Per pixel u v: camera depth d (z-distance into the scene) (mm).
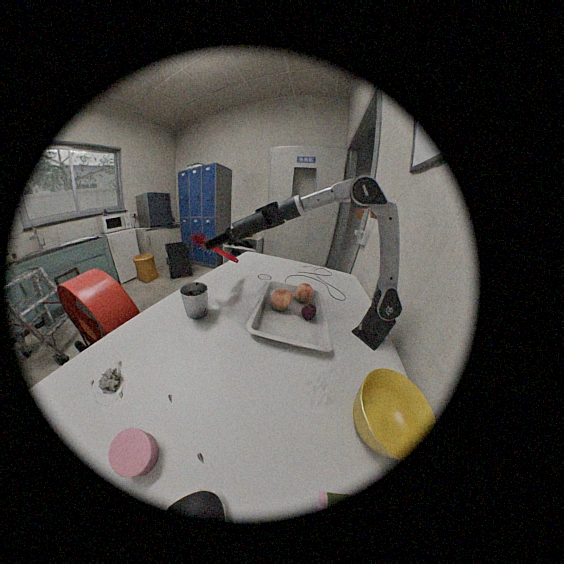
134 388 195
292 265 827
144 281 1980
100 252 1433
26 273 531
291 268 781
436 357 153
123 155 1527
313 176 1648
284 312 433
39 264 785
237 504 74
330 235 1734
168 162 2323
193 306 358
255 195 2149
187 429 156
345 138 1199
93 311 493
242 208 2347
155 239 2338
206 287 388
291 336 345
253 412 189
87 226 1476
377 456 96
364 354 279
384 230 224
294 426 166
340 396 200
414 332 242
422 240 257
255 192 2125
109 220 1519
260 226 382
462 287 125
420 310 239
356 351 291
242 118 1586
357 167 1316
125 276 1916
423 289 241
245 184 2129
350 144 1057
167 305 431
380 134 432
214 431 159
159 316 382
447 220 162
